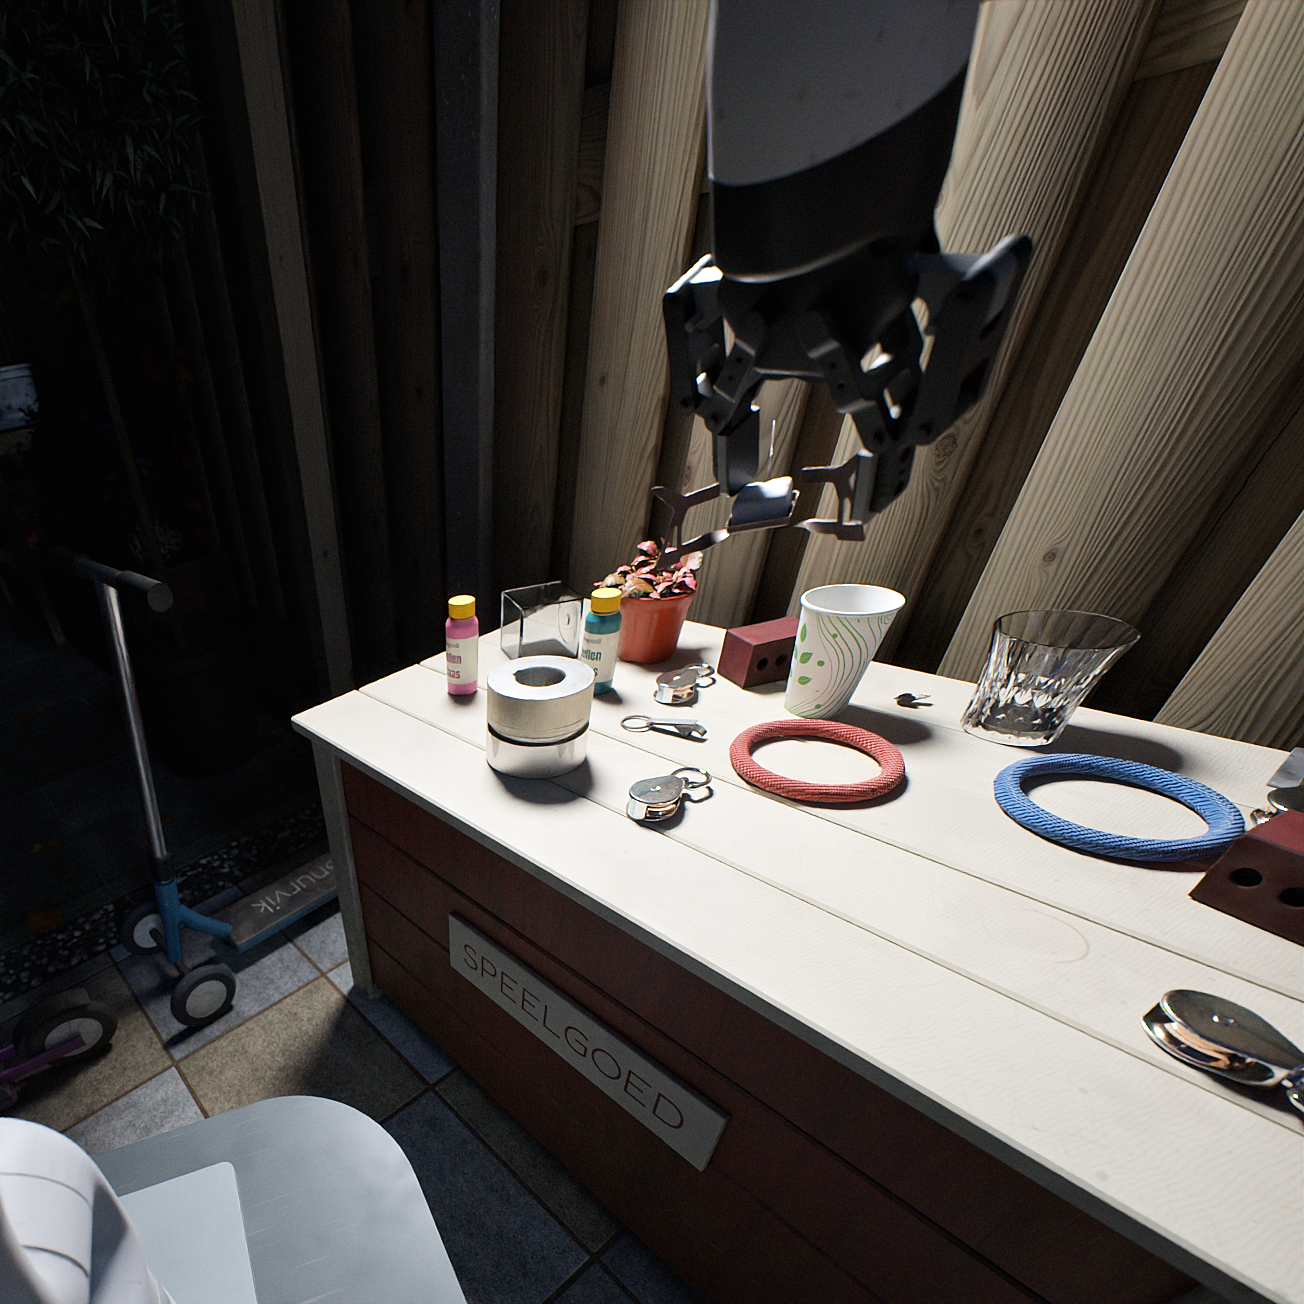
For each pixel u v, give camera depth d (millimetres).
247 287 1476
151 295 1824
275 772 1795
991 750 593
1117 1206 316
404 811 771
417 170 1022
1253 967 397
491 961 744
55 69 995
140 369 1876
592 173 846
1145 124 530
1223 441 547
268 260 1124
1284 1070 333
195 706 1663
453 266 1016
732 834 555
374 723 798
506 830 601
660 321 843
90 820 1738
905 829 529
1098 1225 354
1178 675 644
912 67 205
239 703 1732
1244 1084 348
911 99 210
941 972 425
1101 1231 354
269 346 1224
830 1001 420
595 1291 765
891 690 692
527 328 991
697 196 765
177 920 1139
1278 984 387
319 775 893
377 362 1304
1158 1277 341
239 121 1038
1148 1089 352
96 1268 347
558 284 926
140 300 1770
